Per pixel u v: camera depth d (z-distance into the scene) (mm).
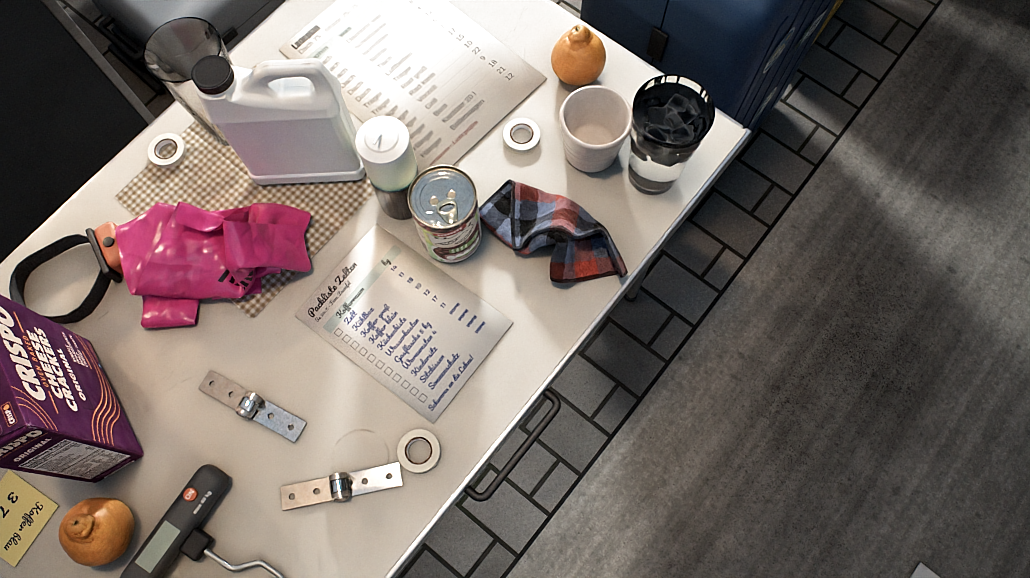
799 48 1358
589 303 872
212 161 936
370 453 818
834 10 1719
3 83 1268
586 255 887
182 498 773
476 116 952
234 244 801
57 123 1412
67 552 733
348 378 846
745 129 948
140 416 833
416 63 979
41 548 787
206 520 796
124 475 812
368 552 784
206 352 857
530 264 889
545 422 839
